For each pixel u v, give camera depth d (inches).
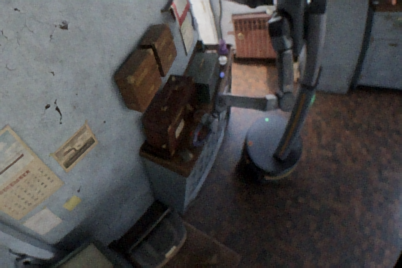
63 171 30.69
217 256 8.38
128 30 33.62
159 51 30.83
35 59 27.41
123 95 32.53
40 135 28.54
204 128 28.09
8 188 27.28
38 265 32.15
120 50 33.01
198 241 13.55
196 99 33.19
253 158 21.96
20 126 27.36
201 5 62.61
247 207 17.02
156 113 32.99
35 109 27.94
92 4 30.23
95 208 35.33
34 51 27.28
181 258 13.27
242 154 28.81
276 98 11.58
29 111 27.65
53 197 30.62
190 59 45.58
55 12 27.98
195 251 12.41
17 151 27.30
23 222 29.00
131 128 36.03
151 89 30.36
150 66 29.84
